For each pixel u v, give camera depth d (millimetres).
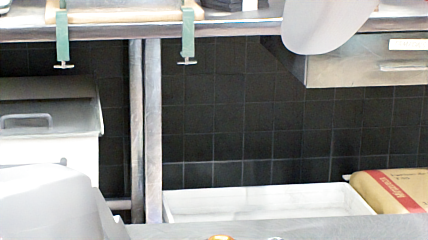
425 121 2937
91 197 303
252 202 2734
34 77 2718
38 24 2055
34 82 2657
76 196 292
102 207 319
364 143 2949
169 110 2865
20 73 2791
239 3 2170
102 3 2067
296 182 2981
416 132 2948
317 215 2698
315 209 2744
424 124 2940
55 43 2766
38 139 2170
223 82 2845
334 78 2148
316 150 2947
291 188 2727
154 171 2229
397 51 2135
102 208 319
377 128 2934
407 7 2194
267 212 2727
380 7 2201
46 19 2045
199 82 2840
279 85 2861
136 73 2730
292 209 2747
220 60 2820
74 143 2180
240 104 2874
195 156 2925
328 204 2756
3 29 2043
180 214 2724
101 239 305
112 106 2848
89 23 2057
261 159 2945
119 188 2946
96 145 2205
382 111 2915
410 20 2099
